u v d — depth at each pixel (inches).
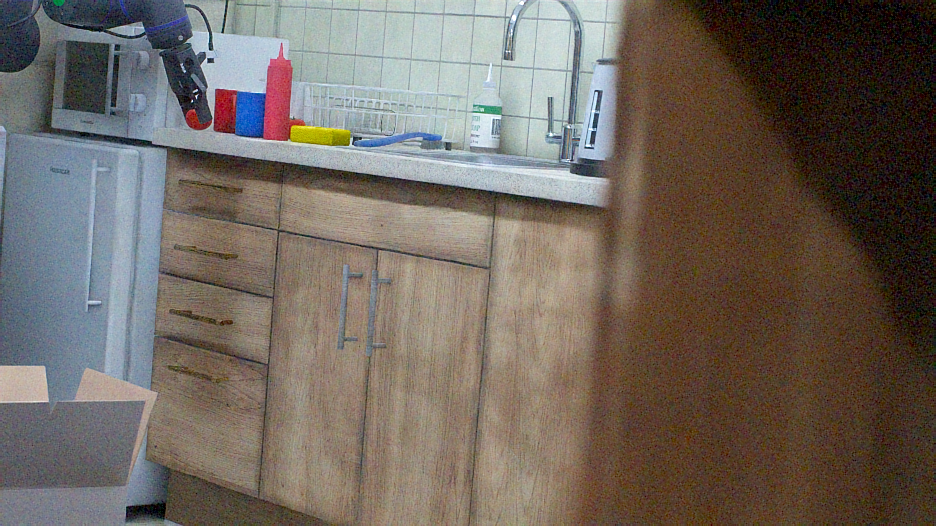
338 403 179.02
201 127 196.98
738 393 39.16
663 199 37.44
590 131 165.90
